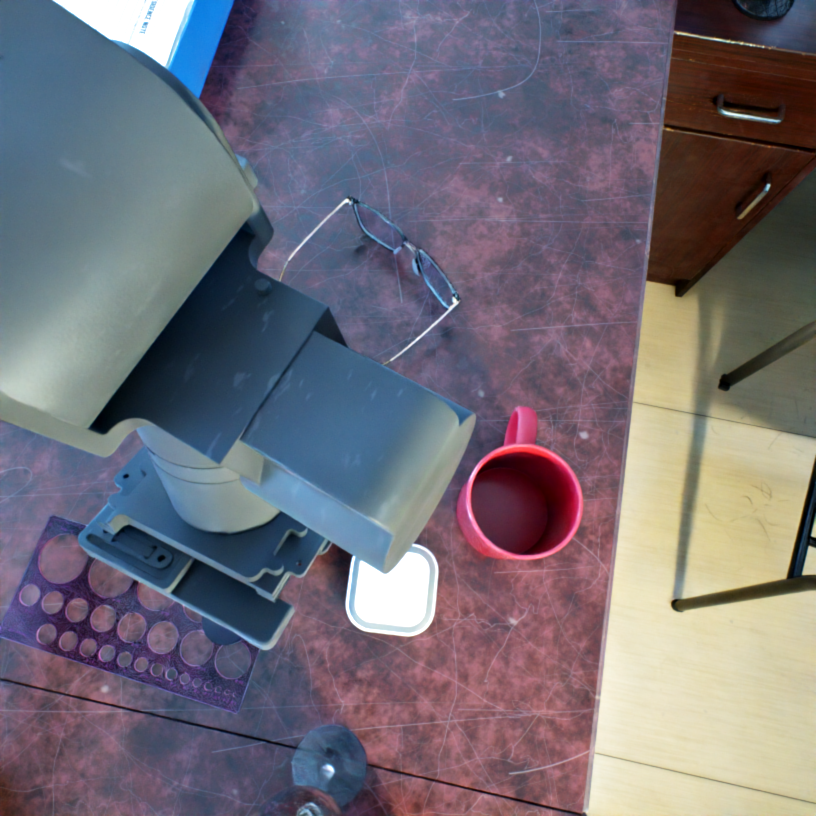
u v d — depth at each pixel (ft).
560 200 1.850
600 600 1.529
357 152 1.898
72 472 1.619
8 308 0.327
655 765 3.928
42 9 0.339
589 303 1.755
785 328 4.772
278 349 0.483
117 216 0.353
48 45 0.337
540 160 1.890
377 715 1.456
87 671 1.483
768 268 4.918
